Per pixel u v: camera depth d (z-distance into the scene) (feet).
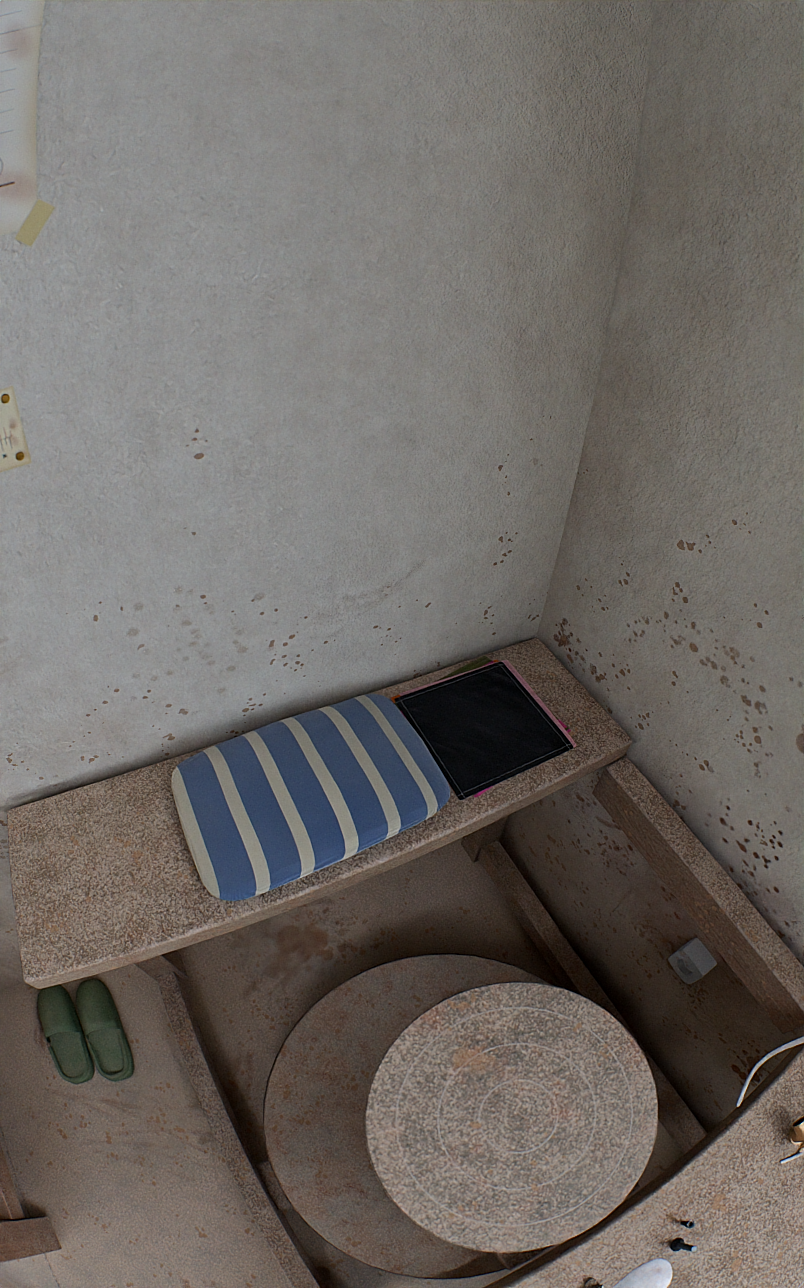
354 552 2.428
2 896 2.623
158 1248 2.019
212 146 1.120
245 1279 1.972
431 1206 1.114
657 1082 3.070
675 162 1.533
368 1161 2.434
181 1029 3.184
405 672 3.138
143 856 2.115
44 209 1.001
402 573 2.648
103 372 1.436
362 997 3.283
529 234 1.773
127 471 1.692
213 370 1.625
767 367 1.637
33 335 1.235
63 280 1.180
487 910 4.426
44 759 2.232
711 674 2.346
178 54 0.853
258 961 3.922
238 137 1.134
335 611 2.594
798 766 1.996
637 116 1.516
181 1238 2.130
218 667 2.453
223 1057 3.293
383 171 1.400
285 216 1.383
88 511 1.700
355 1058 2.954
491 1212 1.100
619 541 2.654
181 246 1.300
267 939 4.072
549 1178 1.184
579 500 2.824
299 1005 3.694
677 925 2.928
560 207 1.733
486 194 1.593
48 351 1.294
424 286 1.763
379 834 2.225
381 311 1.762
